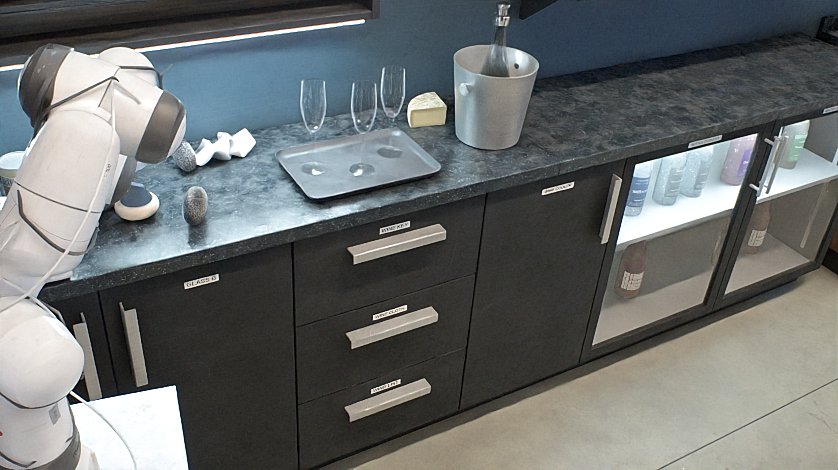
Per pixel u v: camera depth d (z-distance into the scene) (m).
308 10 1.847
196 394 1.800
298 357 1.903
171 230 1.634
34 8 1.514
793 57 2.741
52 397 0.959
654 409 2.551
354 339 1.925
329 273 1.816
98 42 1.609
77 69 1.030
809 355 2.819
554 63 2.427
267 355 1.849
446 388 2.262
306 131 2.036
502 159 1.981
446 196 1.849
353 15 1.851
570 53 2.440
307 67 2.011
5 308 0.957
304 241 1.732
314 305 1.843
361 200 1.779
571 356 2.506
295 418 2.008
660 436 2.457
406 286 1.965
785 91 2.478
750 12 2.770
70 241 0.983
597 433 2.451
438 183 1.863
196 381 1.780
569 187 2.084
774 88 2.492
